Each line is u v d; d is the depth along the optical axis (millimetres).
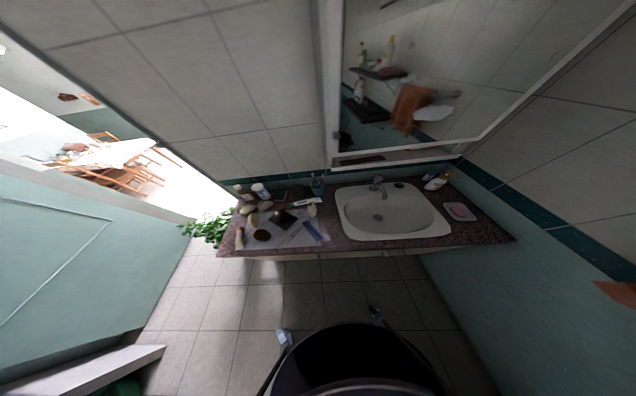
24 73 2551
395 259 1129
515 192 494
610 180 329
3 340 602
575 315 412
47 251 735
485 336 689
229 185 826
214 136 526
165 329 1009
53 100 2952
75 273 801
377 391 363
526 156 454
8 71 2519
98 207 933
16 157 741
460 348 778
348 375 671
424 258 1046
